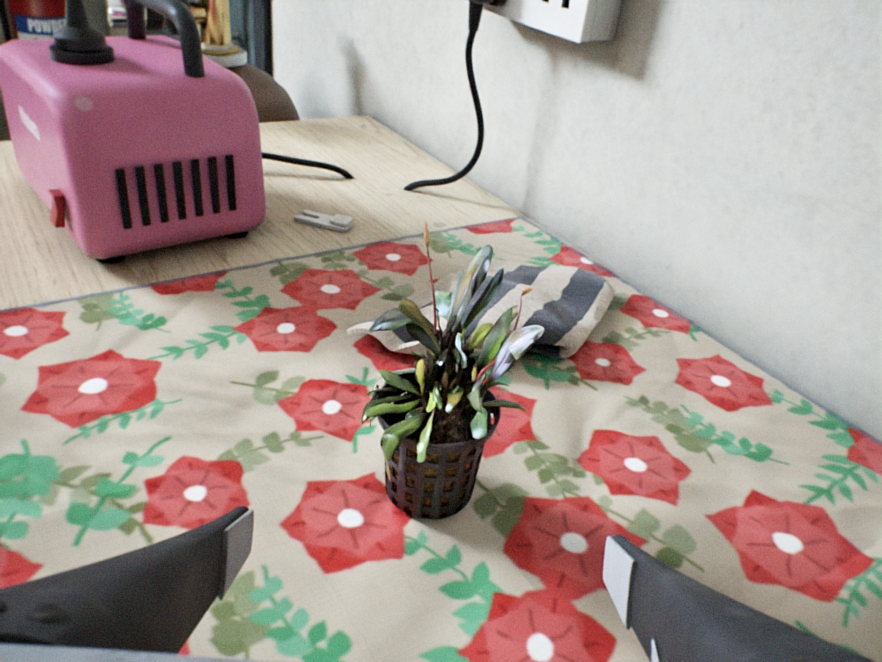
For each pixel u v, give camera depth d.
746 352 0.494
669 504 0.360
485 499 0.349
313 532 0.322
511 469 0.369
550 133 0.610
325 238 0.572
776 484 0.381
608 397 0.431
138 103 0.468
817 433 0.422
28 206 0.565
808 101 0.422
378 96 0.838
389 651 0.277
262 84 0.884
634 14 0.512
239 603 0.288
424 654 0.278
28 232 0.530
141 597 0.115
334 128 0.804
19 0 1.749
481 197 0.678
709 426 0.417
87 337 0.428
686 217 0.512
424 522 0.333
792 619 0.308
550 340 0.443
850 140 0.407
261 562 0.306
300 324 0.462
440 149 0.754
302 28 0.969
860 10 0.389
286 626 0.282
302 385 0.410
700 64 0.476
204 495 0.334
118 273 0.495
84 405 0.378
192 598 0.136
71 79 0.462
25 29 1.782
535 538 0.332
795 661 0.102
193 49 0.491
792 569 0.333
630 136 0.538
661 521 0.350
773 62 0.435
